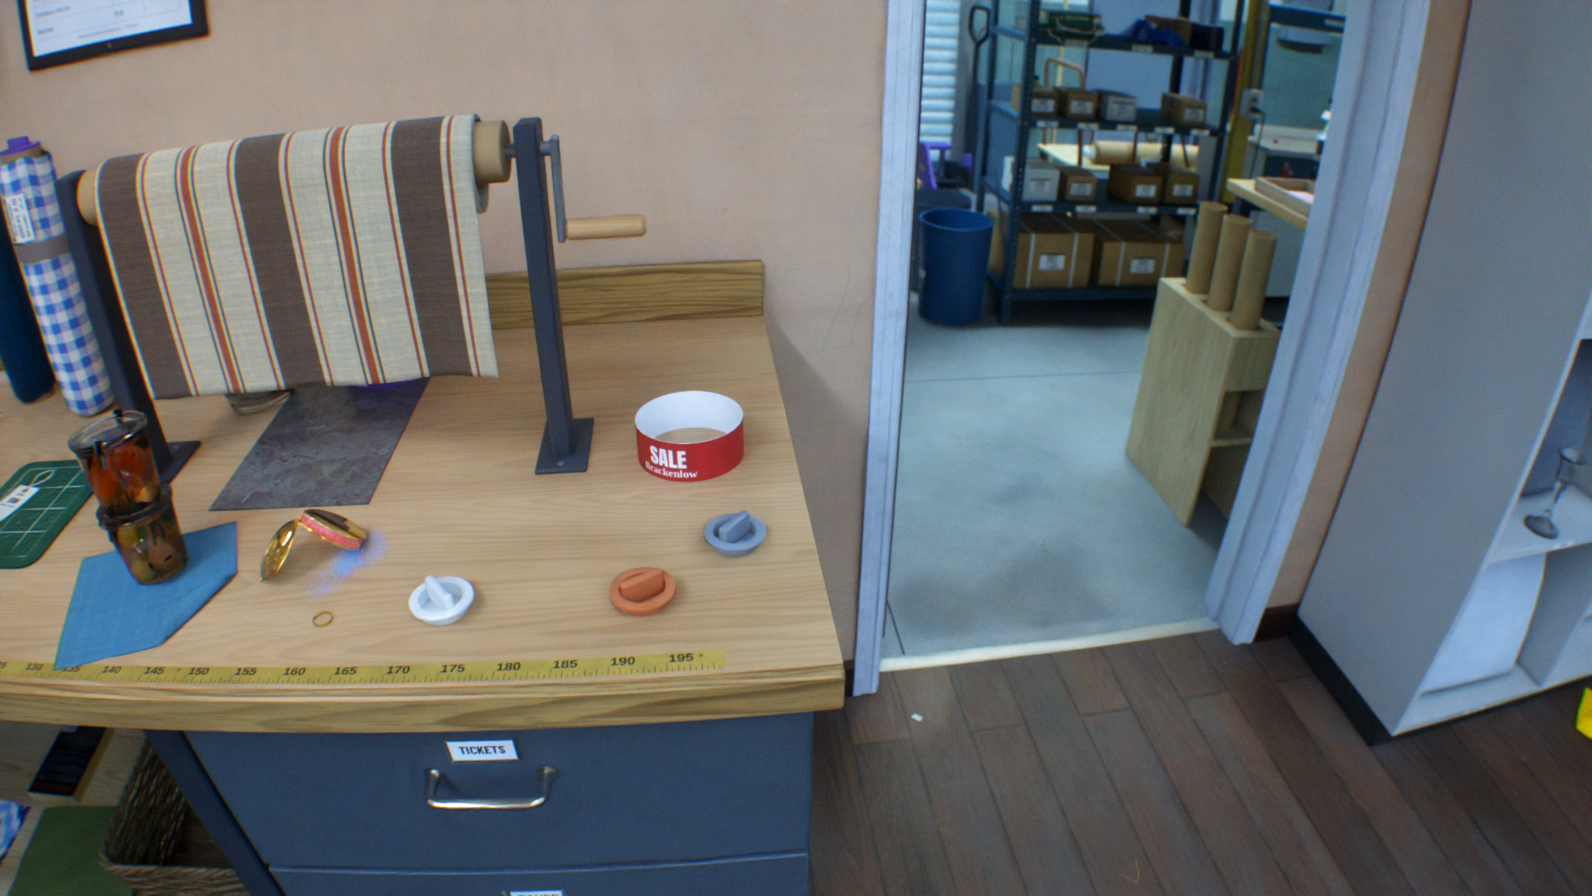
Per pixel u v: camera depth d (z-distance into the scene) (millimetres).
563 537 900
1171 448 2509
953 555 2341
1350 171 1516
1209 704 1861
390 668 723
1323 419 1720
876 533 1690
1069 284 3702
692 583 843
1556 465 1485
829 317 1468
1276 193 2210
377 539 883
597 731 773
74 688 656
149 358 863
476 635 767
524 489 974
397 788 783
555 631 778
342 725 702
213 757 737
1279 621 2009
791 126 1303
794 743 815
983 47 5222
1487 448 1394
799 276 1425
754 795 847
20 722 1317
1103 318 3790
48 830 1115
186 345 864
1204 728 1800
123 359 885
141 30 1047
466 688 710
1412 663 1593
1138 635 2062
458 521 917
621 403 1152
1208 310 2308
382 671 719
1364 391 1713
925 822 1611
